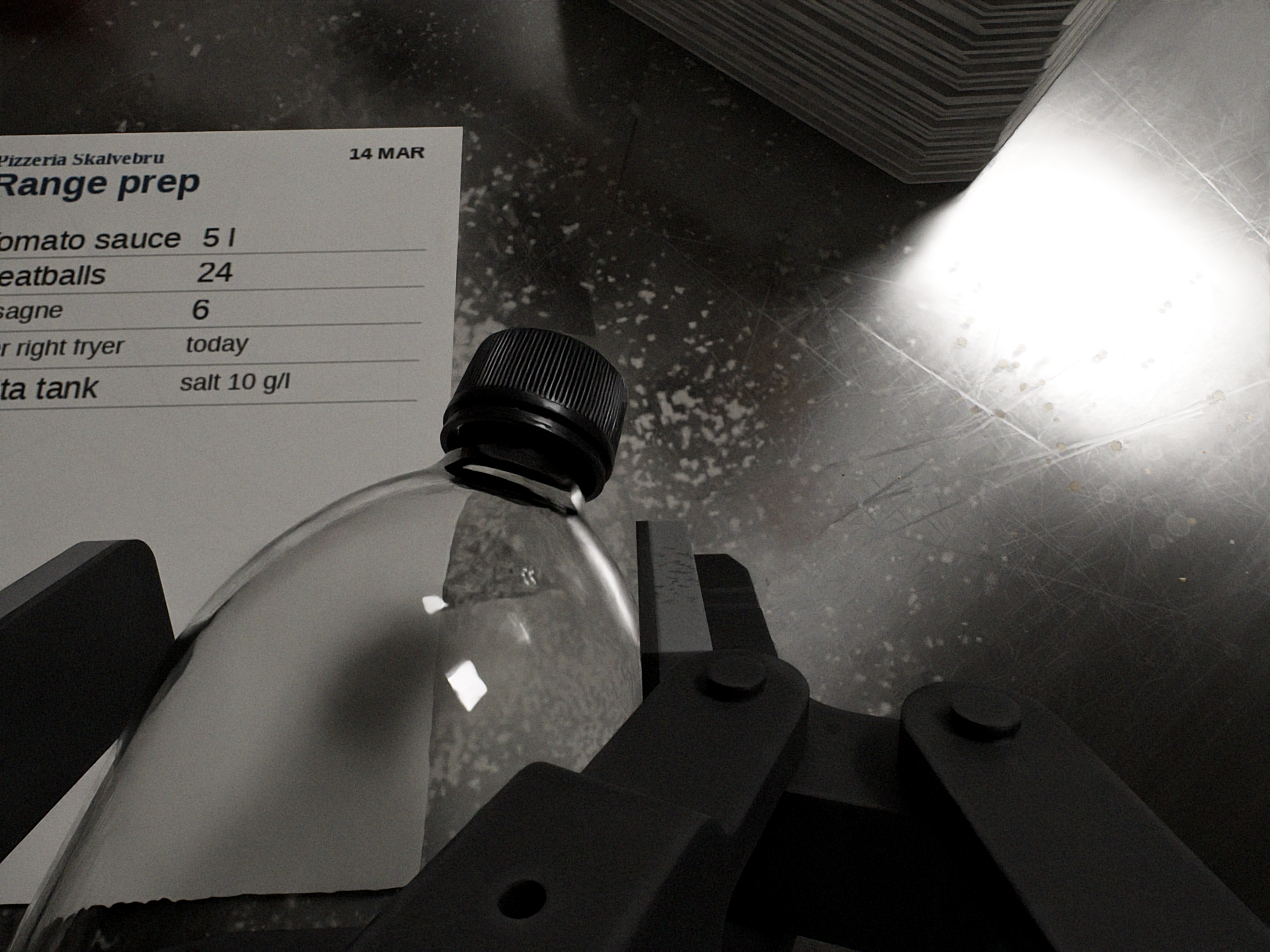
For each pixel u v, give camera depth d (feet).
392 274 0.768
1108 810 0.176
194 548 0.688
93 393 0.731
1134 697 0.657
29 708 0.291
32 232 0.782
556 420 0.445
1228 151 0.817
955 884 0.201
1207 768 0.641
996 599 0.682
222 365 0.739
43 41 0.867
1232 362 0.747
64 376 0.736
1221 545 0.695
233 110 0.838
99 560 0.332
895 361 0.749
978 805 0.178
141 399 0.729
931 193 0.804
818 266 0.779
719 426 0.727
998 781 0.185
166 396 0.730
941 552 0.694
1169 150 0.818
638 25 0.870
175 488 0.704
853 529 0.701
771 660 0.237
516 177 0.812
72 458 0.712
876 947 0.215
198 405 0.727
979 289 0.771
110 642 0.337
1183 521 0.701
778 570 0.690
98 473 0.708
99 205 0.791
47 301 0.759
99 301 0.759
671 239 0.789
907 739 0.204
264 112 0.838
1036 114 0.832
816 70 0.768
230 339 0.747
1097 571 0.689
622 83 0.847
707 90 0.843
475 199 0.804
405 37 0.866
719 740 0.203
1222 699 0.657
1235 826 0.628
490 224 0.796
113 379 0.735
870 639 0.672
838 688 0.660
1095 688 0.660
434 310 0.756
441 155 0.808
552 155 0.820
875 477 0.715
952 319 0.762
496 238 0.791
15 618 0.286
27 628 0.291
